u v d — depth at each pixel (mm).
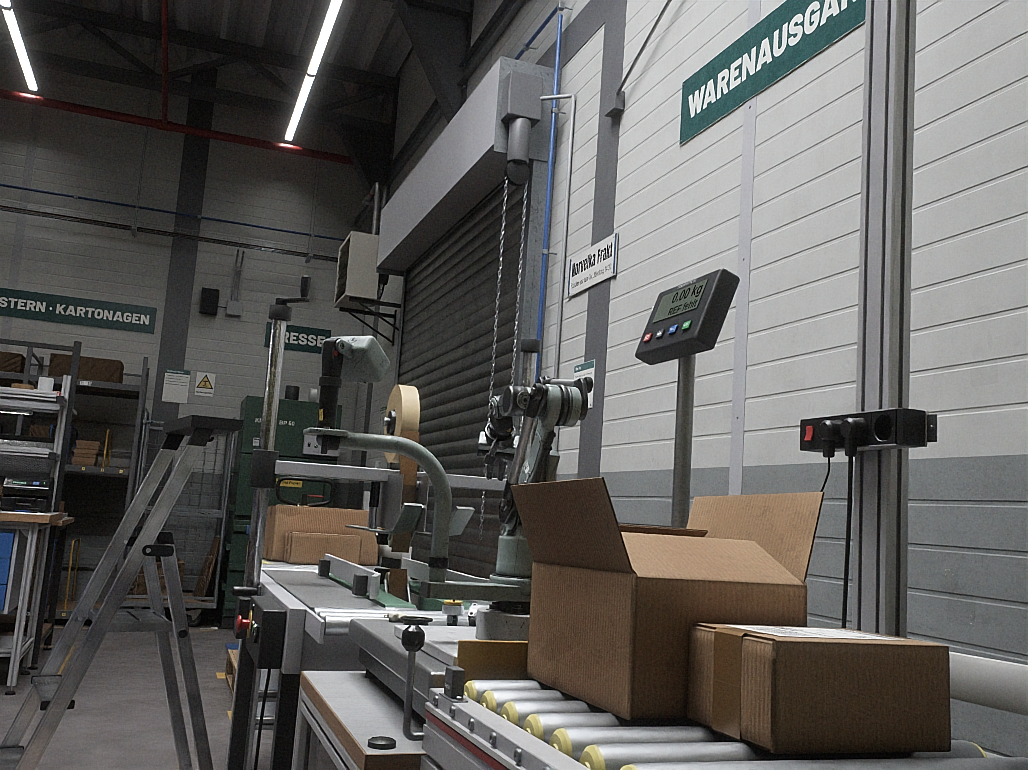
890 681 942
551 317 4584
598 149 4260
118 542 3351
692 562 1100
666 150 3644
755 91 3085
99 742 4111
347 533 3757
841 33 2697
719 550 1152
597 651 1096
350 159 8944
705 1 3482
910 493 2259
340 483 9087
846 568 1441
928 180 2319
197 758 3008
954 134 2257
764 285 2922
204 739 3022
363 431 8737
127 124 8772
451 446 5597
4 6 6829
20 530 5012
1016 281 2042
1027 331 2001
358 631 1761
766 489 2796
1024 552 1951
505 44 5818
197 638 7225
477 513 5028
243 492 7987
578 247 4361
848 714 920
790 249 2816
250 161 9115
